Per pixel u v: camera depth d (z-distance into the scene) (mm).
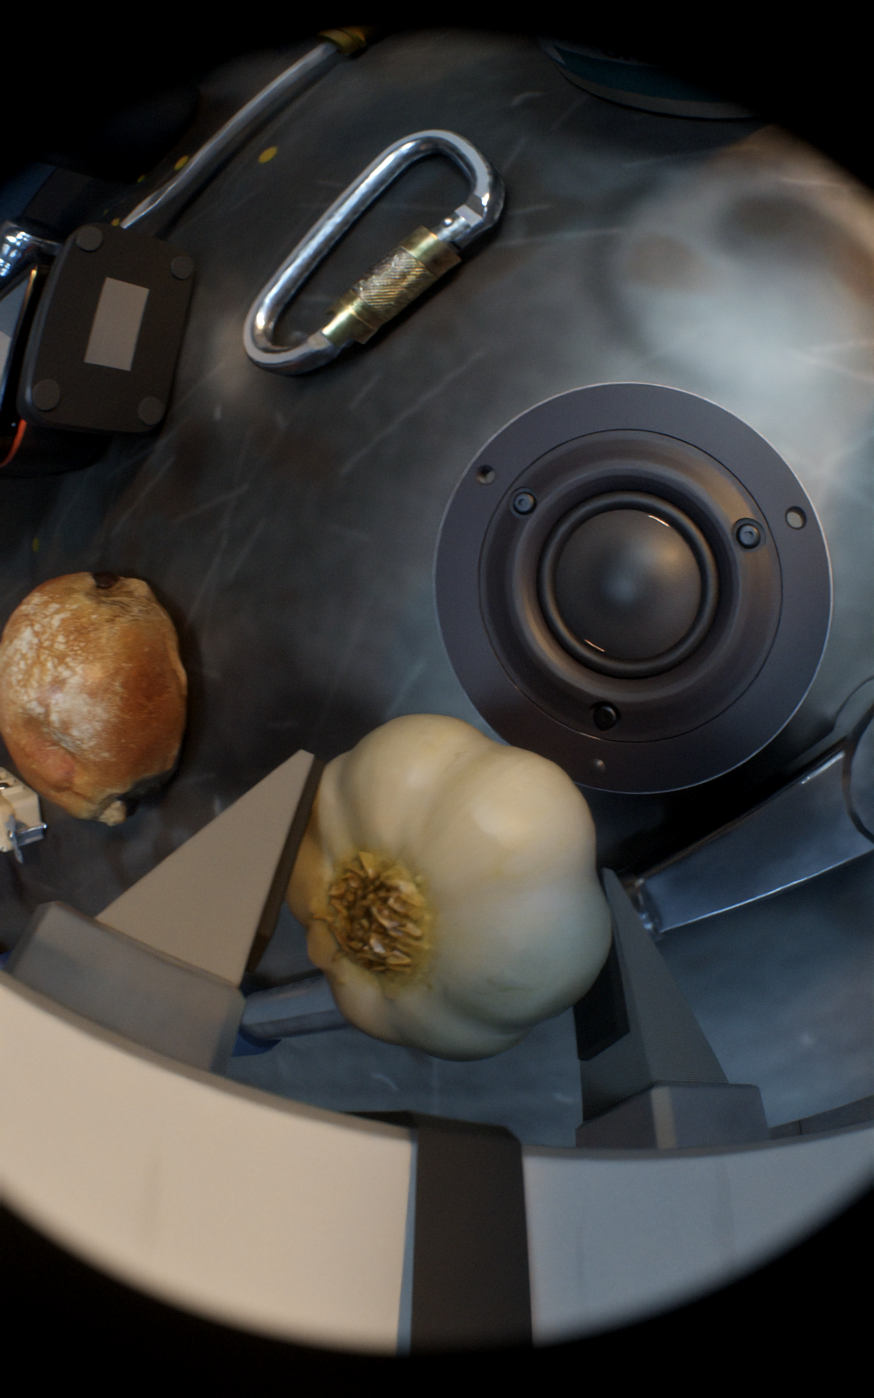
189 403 207
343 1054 215
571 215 132
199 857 61
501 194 132
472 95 133
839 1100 124
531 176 134
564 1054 170
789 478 91
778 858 116
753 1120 53
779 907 135
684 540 103
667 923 130
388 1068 205
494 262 146
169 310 195
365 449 174
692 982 148
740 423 93
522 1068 178
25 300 165
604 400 105
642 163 117
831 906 127
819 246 101
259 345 173
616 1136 55
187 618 218
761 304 114
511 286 145
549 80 120
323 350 162
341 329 155
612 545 107
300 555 190
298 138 168
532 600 117
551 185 132
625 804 153
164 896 54
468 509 121
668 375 131
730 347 122
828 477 117
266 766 208
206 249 197
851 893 124
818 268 103
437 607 127
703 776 106
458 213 137
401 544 173
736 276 116
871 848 105
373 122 153
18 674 181
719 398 126
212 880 59
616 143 119
